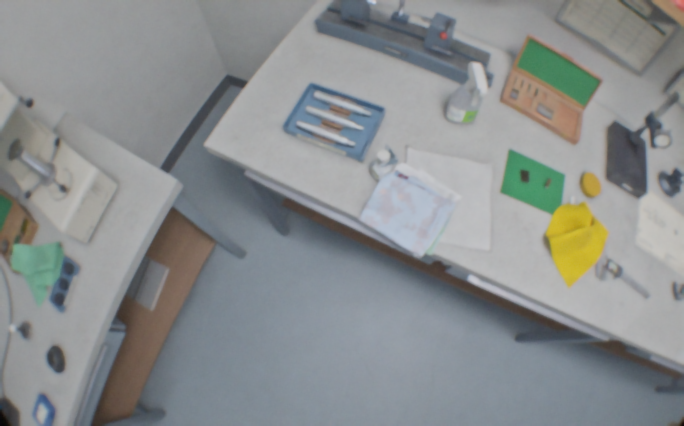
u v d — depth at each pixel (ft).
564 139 2.784
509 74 2.996
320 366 4.859
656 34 1.850
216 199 5.815
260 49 5.197
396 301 5.187
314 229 5.607
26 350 2.254
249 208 5.748
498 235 2.491
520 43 2.986
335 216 2.739
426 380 4.740
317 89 2.931
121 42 3.675
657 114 2.142
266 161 2.735
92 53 3.299
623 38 2.146
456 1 2.951
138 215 2.770
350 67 3.057
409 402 4.626
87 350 2.323
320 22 3.070
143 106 4.683
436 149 2.748
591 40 2.395
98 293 2.515
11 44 2.075
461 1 2.921
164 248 4.852
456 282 4.627
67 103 3.262
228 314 5.139
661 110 2.077
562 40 2.649
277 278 5.340
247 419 4.541
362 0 2.759
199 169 6.025
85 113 3.632
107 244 2.676
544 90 2.882
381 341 4.979
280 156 2.748
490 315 5.052
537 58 2.751
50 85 2.881
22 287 2.496
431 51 2.892
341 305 5.184
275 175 2.691
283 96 2.955
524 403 4.487
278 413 4.589
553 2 2.358
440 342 4.942
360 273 5.351
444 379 4.732
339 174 2.684
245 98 2.961
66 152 2.493
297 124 2.745
